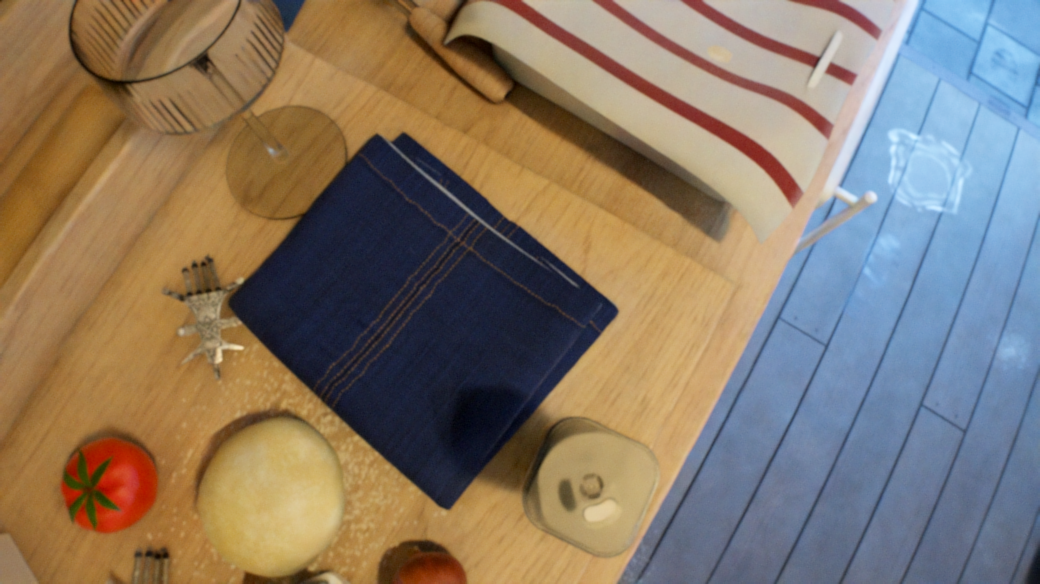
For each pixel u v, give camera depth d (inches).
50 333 14.23
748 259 16.21
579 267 15.43
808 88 14.62
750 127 14.12
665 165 16.50
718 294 15.25
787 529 46.77
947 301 51.33
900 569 45.76
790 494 47.45
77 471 12.46
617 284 15.32
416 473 13.53
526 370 14.07
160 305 15.22
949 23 58.85
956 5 59.47
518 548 13.78
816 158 14.13
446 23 16.98
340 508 13.05
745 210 14.02
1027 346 50.24
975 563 45.71
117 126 15.49
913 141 55.23
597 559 14.37
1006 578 45.31
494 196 15.91
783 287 51.67
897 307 51.22
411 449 13.64
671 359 14.85
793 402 49.25
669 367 14.80
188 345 14.96
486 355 14.41
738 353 15.60
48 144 14.80
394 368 14.38
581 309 14.39
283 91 16.74
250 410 14.57
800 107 14.30
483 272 15.07
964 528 46.47
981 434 48.38
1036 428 48.40
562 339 14.26
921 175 54.37
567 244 15.58
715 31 15.79
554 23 15.15
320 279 14.90
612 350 14.91
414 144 15.98
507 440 14.21
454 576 12.51
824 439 48.50
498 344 14.47
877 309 51.18
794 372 49.86
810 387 49.57
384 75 17.63
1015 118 55.97
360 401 13.95
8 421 14.16
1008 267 52.07
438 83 17.55
